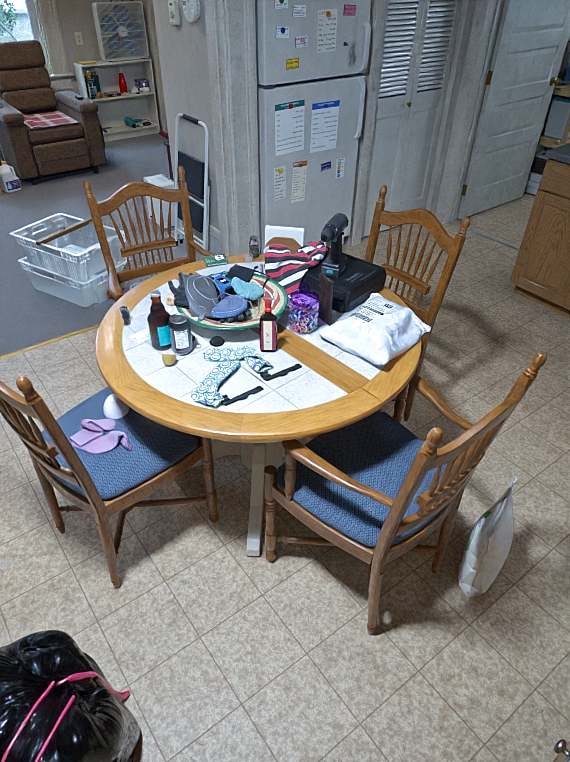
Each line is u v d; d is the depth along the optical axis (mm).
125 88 6134
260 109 3070
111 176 5275
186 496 2210
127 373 1613
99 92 5942
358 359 1679
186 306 1784
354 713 1588
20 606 1836
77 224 3375
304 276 1938
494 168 4408
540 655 1723
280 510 2159
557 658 1716
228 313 1715
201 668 1683
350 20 3056
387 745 1525
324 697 1621
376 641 1753
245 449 2130
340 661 1703
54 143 4937
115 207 2343
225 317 1720
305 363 1660
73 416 1859
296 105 3127
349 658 1711
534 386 2788
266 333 1654
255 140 3109
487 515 1801
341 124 3393
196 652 1721
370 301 1774
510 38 3731
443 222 4422
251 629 1781
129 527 2089
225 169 3173
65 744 1210
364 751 1513
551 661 1709
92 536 2056
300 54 2978
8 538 2046
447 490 1369
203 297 1775
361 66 3260
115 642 1743
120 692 1591
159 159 5710
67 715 1259
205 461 1880
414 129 3929
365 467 1685
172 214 4263
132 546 2023
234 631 1775
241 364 1653
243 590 1888
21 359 2931
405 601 1862
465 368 2903
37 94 5185
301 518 1644
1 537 2049
